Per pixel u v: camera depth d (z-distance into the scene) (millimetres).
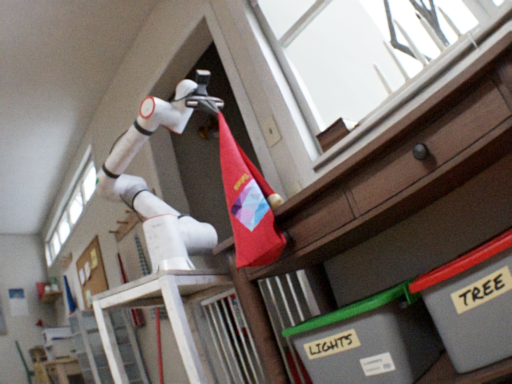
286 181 1514
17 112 2943
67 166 3982
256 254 902
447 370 685
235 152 1060
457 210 975
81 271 3560
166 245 1130
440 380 643
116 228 2830
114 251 2862
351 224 832
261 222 941
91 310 2421
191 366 787
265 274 1060
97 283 3168
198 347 1249
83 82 2956
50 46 2490
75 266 3791
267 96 1612
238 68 1780
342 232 849
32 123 3148
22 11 2121
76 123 3391
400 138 749
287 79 1634
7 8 2042
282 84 1594
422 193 775
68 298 3746
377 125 1206
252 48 1700
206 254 1312
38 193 4285
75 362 2449
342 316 836
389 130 730
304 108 1554
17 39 2300
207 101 1243
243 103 1728
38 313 4688
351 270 1248
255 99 1679
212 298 1898
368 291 1185
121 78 2892
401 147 746
